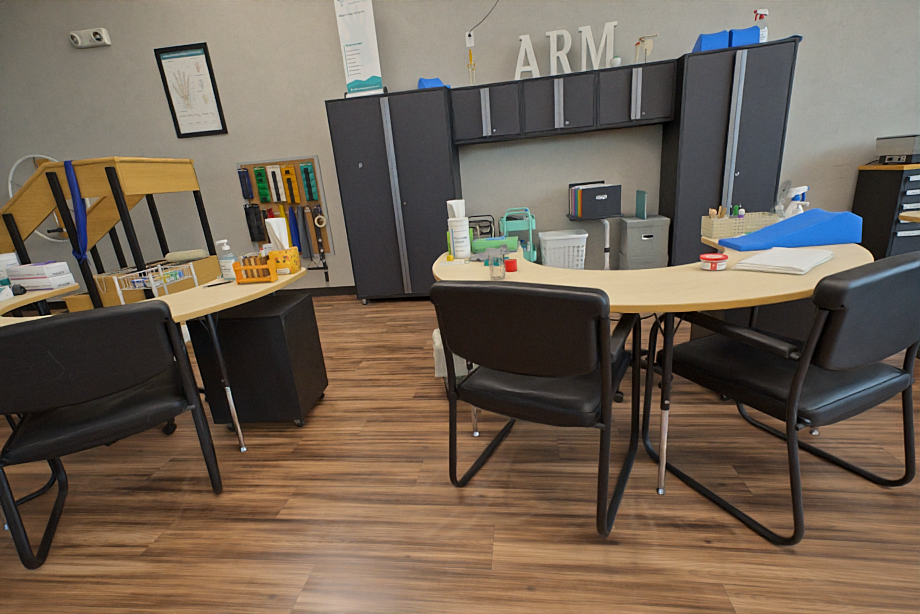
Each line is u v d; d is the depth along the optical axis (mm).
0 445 2404
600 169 4145
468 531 1524
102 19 4359
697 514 1513
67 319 1416
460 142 3938
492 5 3870
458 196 4116
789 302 1951
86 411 1618
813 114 3798
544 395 1438
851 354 1205
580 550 1412
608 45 3691
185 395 1733
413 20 3987
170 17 4266
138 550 1591
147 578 1472
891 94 3691
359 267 4266
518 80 3729
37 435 1505
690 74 3425
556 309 1240
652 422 2045
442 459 1916
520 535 1489
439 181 3919
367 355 3132
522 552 1424
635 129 4006
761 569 1305
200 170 4681
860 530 1408
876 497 1529
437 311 1499
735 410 2083
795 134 3858
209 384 2192
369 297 4347
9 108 4763
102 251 5133
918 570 1273
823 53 3666
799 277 1477
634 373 1761
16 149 4893
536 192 4283
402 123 3815
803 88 3753
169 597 1394
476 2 3880
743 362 1521
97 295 3662
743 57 3326
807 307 1948
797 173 3943
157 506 1804
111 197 4257
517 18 3873
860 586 1239
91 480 2019
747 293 1367
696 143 3559
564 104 3736
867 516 1457
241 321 2079
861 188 3811
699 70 3410
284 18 4129
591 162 4137
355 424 2257
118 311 1481
